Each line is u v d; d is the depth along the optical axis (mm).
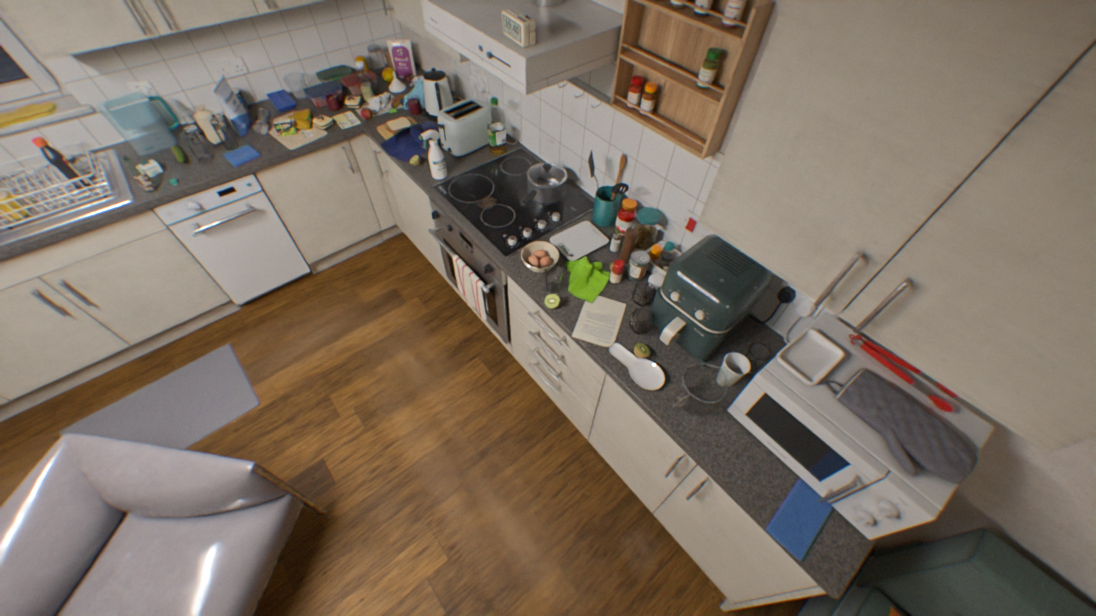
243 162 2157
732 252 1414
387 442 2222
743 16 1174
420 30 1914
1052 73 602
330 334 2616
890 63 728
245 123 2308
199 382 2404
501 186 2083
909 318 903
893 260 872
